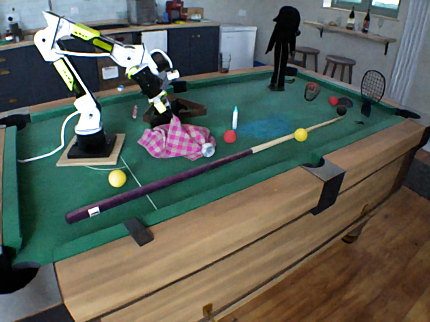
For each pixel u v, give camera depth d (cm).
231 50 381.4
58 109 116.8
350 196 103.1
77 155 88.6
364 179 105.2
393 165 118.7
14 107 263.1
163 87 89.6
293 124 118.5
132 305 60.8
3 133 97.4
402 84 264.1
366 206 119.6
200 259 61.2
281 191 73.5
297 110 132.2
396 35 264.1
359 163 86.7
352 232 157.7
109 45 76.5
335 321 122.8
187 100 129.9
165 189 79.2
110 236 58.5
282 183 76.4
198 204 68.4
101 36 77.4
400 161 122.8
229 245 65.0
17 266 55.4
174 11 331.9
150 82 86.3
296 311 128.1
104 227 66.0
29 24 278.4
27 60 249.6
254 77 171.4
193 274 68.6
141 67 84.0
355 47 309.9
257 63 457.0
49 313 44.3
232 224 63.0
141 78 84.9
